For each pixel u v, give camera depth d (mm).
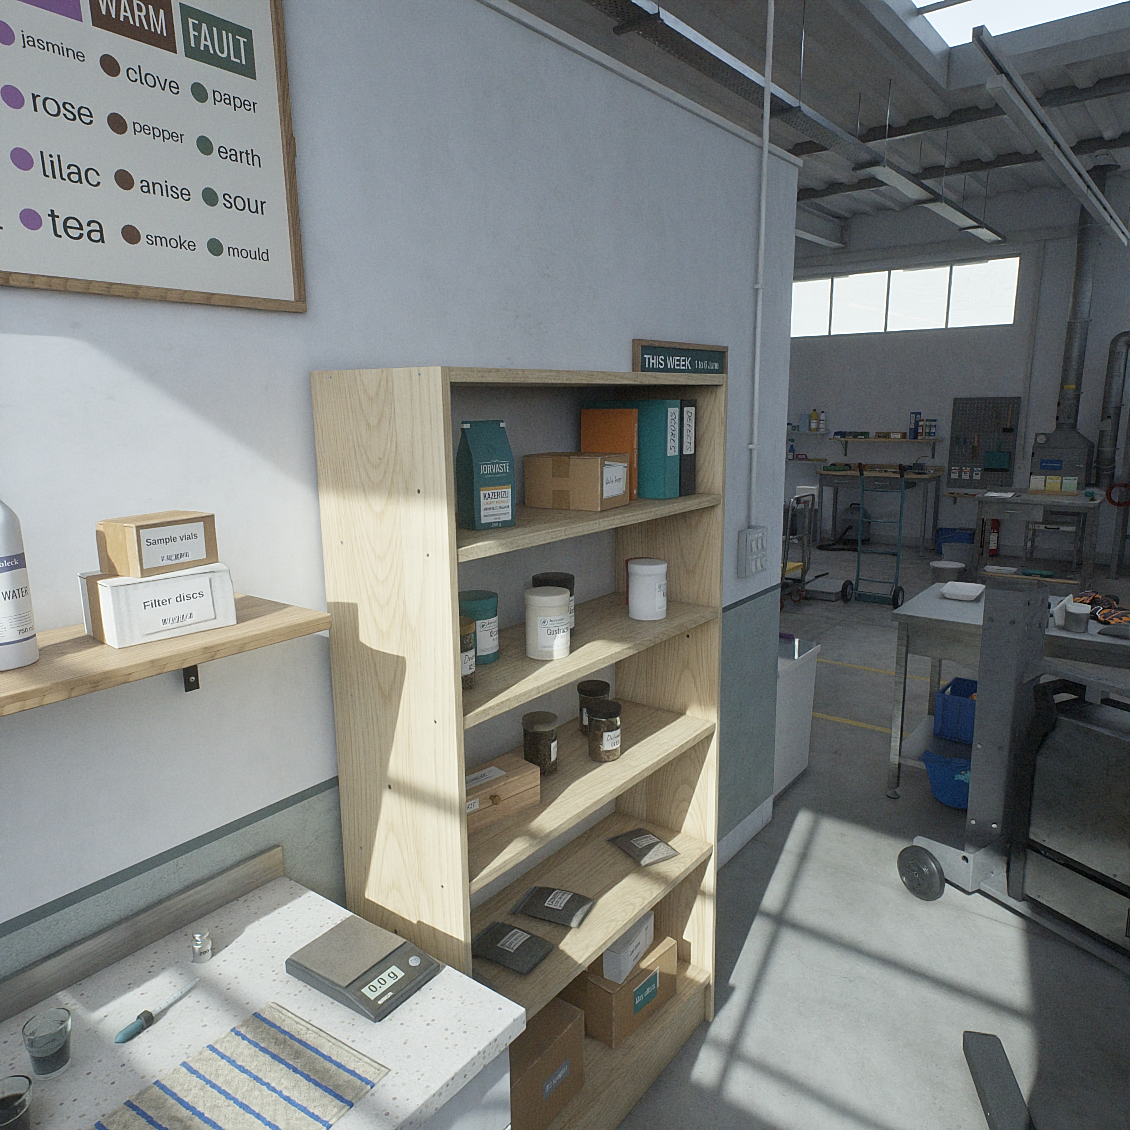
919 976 2659
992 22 5470
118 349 1291
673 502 2011
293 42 1467
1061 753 2637
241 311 1441
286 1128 1059
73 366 1244
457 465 1630
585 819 2431
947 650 3594
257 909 1512
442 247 1783
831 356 10206
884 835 3494
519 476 2033
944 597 3904
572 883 2177
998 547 9442
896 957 2747
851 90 5714
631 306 2363
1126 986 2620
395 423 1430
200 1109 1090
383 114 1629
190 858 1478
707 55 3888
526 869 2231
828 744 4397
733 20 4707
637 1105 2190
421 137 1708
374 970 1301
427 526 1424
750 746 3360
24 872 1269
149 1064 1170
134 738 1376
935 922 2925
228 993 1302
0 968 1260
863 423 10106
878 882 3162
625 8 3413
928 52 5485
